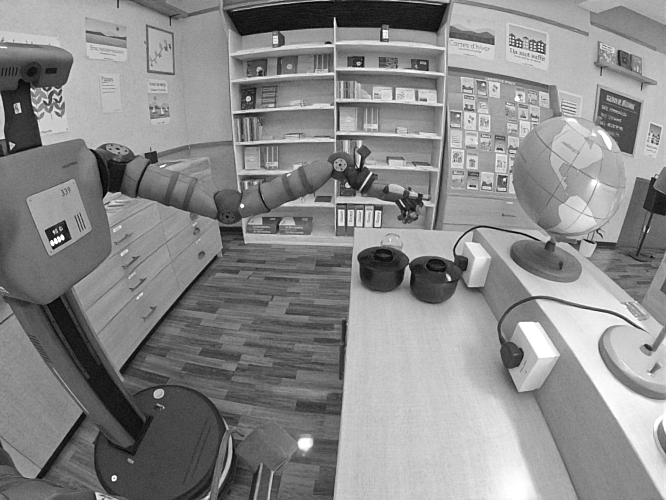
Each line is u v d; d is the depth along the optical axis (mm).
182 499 591
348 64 2227
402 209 738
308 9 1866
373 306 645
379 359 500
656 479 129
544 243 593
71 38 1075
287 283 2174
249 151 2559
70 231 410
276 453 117
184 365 1396
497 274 590
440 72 2072
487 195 2205
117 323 1218
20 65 244
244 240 2823
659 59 1629
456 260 691
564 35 1819
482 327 561
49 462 699
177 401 922
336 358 1497
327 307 1909
